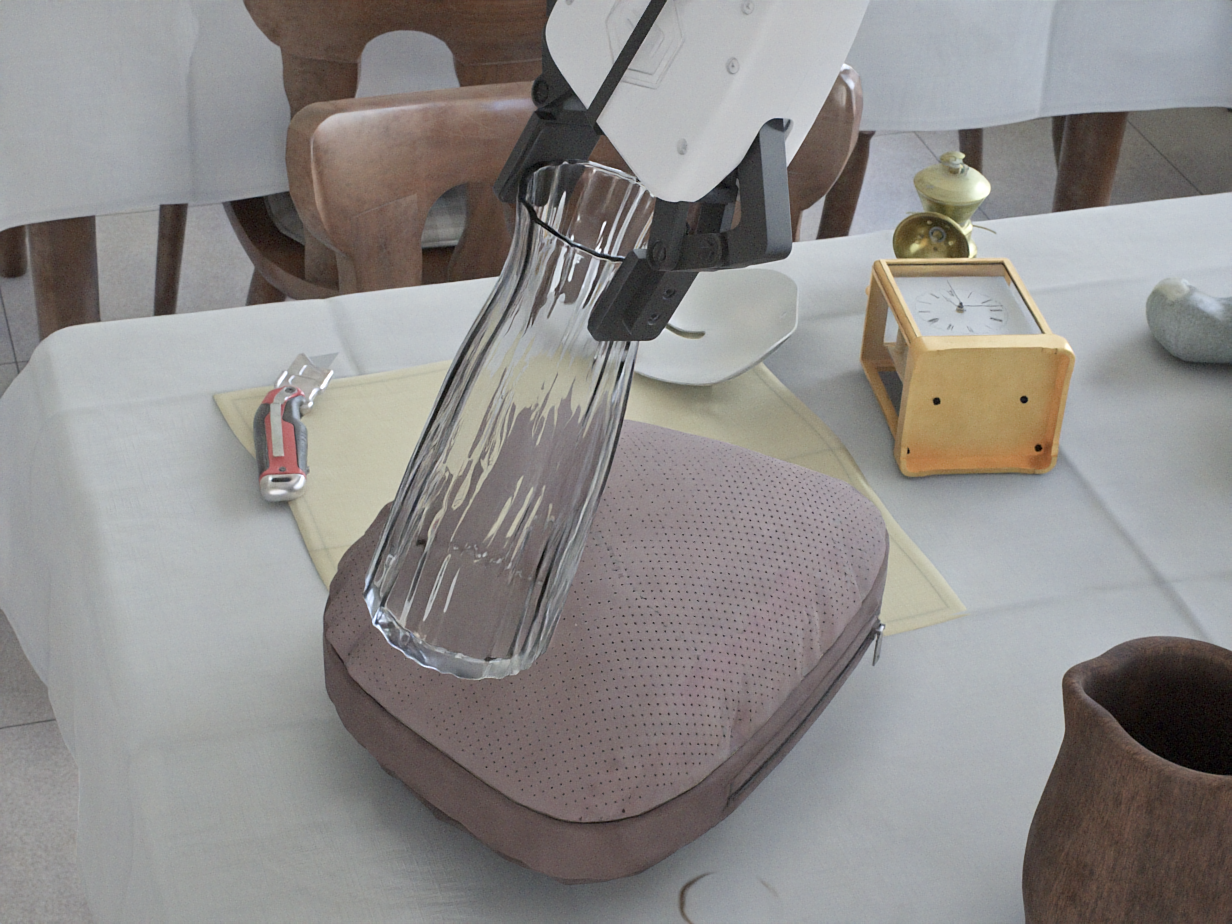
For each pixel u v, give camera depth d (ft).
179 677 4.669
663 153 2.832
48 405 5.392
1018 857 4.398
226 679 4.672
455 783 4.176
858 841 4.410
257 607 4.848
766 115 2.794
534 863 4.135
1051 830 3.956
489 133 6.332
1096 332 5.846
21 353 10.003
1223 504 5.307
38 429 5.393
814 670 4.413
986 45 8.123
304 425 5.243
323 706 4.626
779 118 2.835
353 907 4.213
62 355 5.527
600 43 2.906
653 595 4.256
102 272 10.537
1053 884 3.954
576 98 3.080
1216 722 4.045
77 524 5.056
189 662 4.705
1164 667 3.996
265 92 7.454
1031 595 5.011
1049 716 4.713
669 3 2.811
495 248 7.677
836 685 4.495
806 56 2.760
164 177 7.491
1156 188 11.650
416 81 7.589
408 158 6.229
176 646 4.741
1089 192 8.936
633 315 2.978
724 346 5.665
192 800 4.402
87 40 7.198
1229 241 6.231
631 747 4.093
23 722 8.224
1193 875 3.809
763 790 4.503
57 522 5.203
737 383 5.579
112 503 5.093
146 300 10.376
